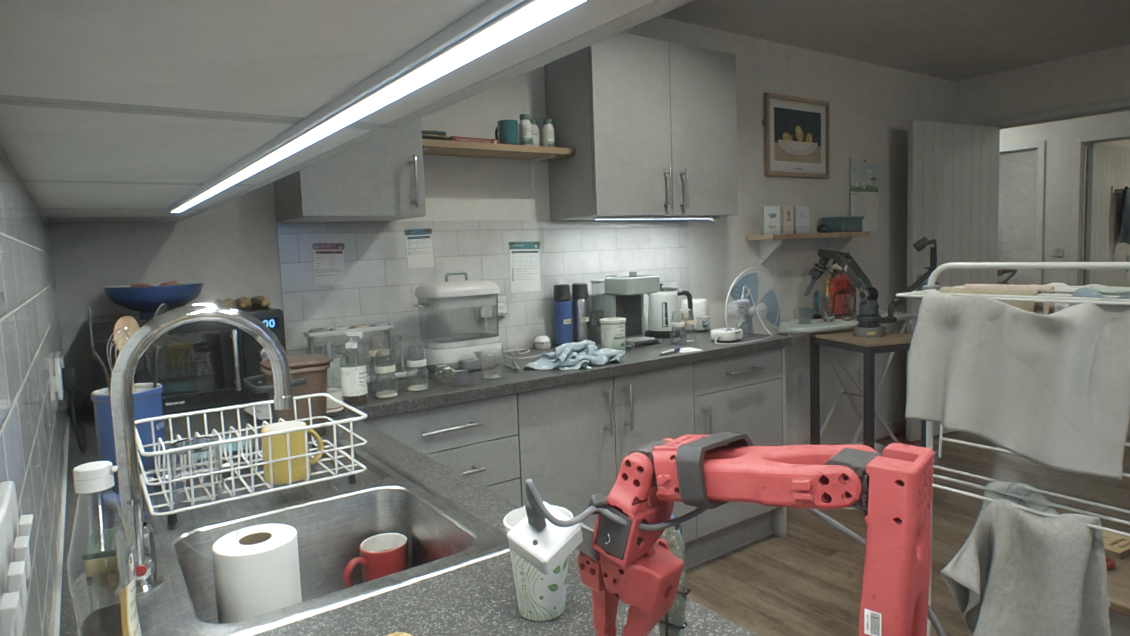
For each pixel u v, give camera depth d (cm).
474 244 277.5
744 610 251.4
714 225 357.7
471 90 53.6
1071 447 132.7
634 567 48.1
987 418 145.9
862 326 344.9
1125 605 167.9
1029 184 831.4
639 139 282.6
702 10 322.0
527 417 228.5
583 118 273.9
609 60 271.7
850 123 421.6
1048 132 594.3
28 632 54.9
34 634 58.9
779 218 366.8
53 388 129.8
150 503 114.7
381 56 43.2
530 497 44.0
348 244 248.4
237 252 228.5
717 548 295.2
